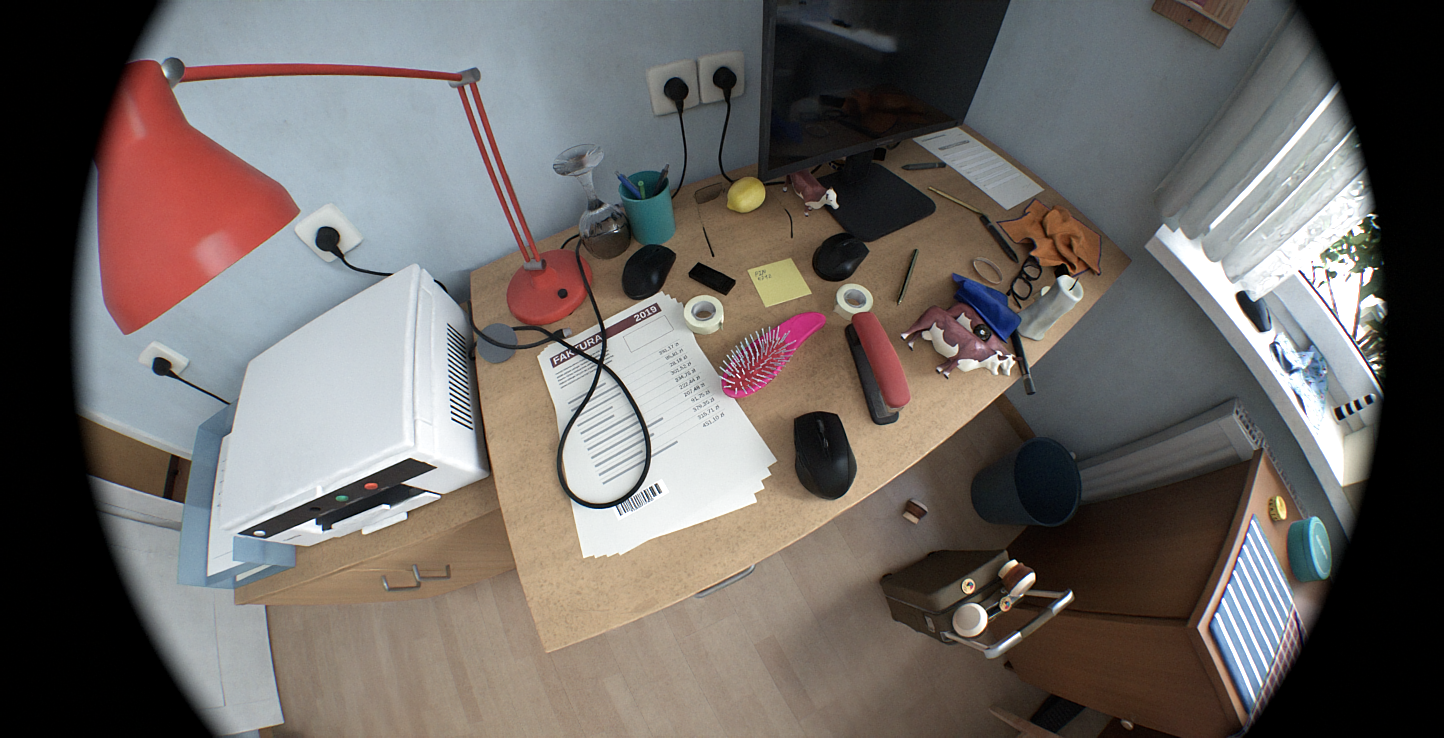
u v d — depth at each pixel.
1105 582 0.444
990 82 0.735
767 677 0.772
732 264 0.571
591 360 0.478
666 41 0.475
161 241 0.061
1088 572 0.511
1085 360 0.790
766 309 0.524
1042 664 0.528
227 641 0.459
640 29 0.444
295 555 0.352
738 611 0.876
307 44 0.227
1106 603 0.397
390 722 0.590
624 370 0.475
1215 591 0.220
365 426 0.315
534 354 0.494
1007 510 0.815
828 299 0.531
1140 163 0.493
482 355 0.466
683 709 0.725
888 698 0.710
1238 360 0.396
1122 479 0.665
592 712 0.709
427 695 0.670
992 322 0.493
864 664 0.773
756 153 0.740
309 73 0.141
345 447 0.300
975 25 0.415
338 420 0.317
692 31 0.478
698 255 0.584
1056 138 0.651
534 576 0.339
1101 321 0.713
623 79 0.496
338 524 0.338
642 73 0.502
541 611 0.319
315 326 0.396
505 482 0.397
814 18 0.326
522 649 0.794
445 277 0.597
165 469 0.834
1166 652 0.249
